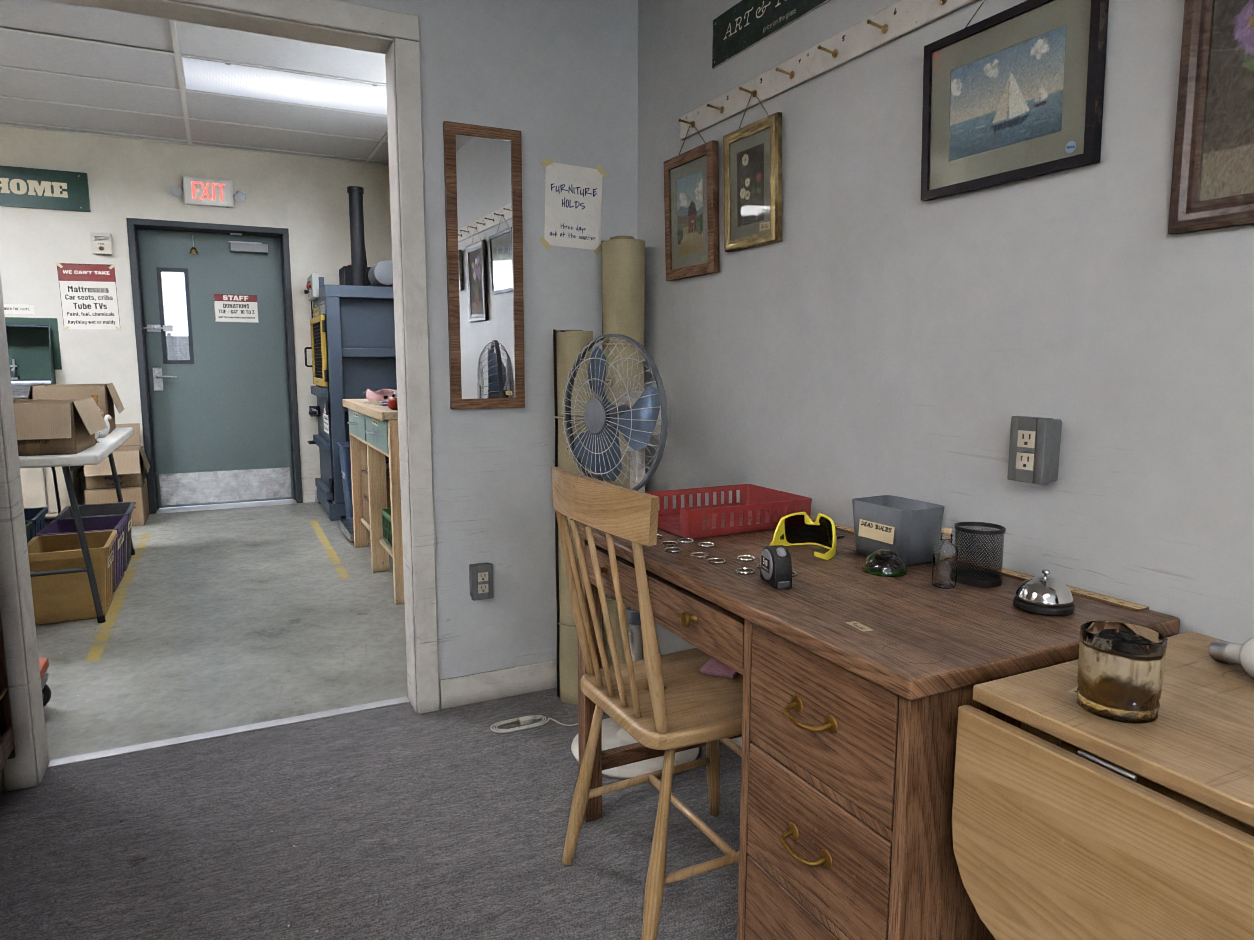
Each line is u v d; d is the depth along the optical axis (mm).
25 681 2125
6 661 2100
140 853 1874
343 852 1879
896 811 1036
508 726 2525
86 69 4316
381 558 4352
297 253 6213
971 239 1545
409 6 2353
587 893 1736
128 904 1698
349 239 6366
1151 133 1240
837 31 1838
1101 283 1323
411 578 2558
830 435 1938
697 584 1421
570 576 1728
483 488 2628
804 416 2021
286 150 5981
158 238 5931
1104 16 1275
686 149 2446
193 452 6200
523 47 2513
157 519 5769
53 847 1896
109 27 3778
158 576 4258
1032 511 1461
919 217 1656
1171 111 1212
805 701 1191
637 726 1526
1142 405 1275
